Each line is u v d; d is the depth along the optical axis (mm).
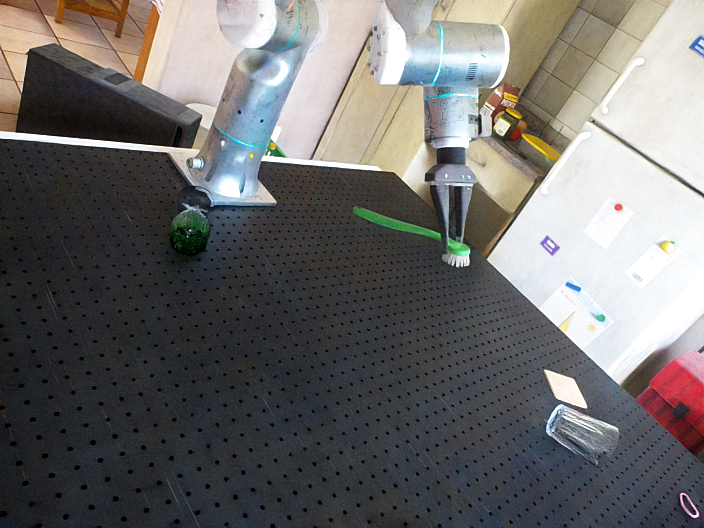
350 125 3036
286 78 1095
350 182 1574
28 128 2141
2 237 829
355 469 784
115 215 989
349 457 796
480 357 1159
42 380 678
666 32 1718
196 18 2360
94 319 786
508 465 934
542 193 1999
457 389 1037
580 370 1309
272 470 722
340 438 816
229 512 652
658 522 994
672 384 2008
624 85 1811
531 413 1083
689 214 1686
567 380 1238
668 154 1723
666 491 1080
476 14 2443
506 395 1093
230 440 730
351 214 1416
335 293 1105
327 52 2852
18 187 932
